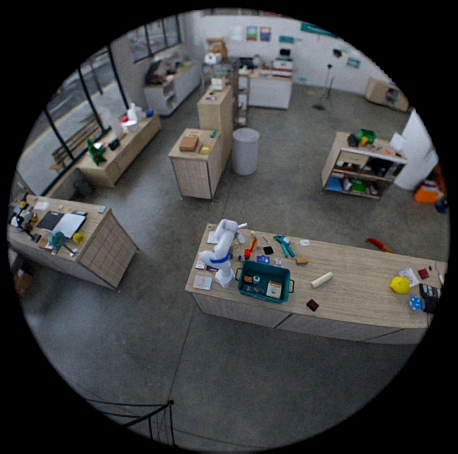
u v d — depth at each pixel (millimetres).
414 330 1383
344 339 2094
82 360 1982
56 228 1874
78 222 1912
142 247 2885
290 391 1828
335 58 5802
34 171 4267
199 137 2971
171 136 4747
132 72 4245
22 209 1625
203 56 6734
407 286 1361
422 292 1402
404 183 3492
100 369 1942
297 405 1744
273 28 5508
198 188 3144
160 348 2100
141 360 2021
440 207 3219
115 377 1904
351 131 4845
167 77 5161
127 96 4373
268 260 1657
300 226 3049
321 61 6033
